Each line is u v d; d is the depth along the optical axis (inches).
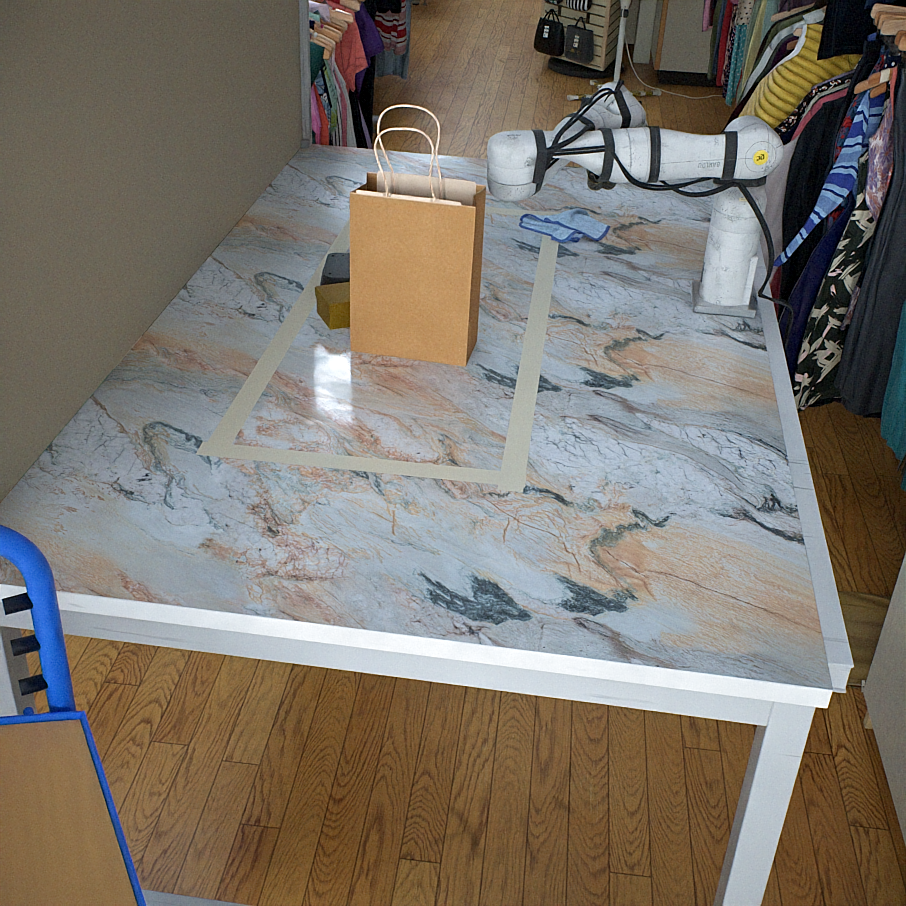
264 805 87.18
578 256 93.92
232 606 55.18
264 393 72.67
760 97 130.29
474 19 323.33
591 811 88.04
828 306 115.59
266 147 102.83
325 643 55.50
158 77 76.58
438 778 90.11
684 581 58.33
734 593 57.69
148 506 61.81
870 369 113.30
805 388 120.60
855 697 99.88
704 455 68.68
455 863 83.49
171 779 88.92
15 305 60.76
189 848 83.63
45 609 42.59
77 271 67.64
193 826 85.28
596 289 88.50
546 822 86.97
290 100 108.94
